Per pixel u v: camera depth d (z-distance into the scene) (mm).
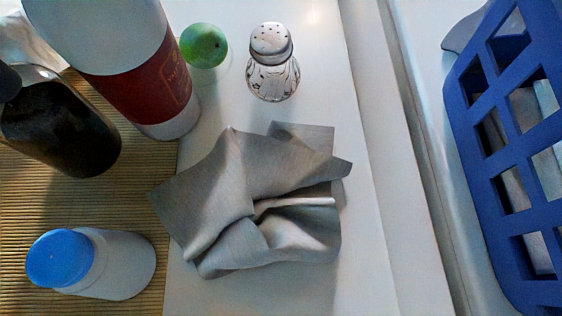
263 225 338
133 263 297
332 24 441
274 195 353
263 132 389
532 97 399
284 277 337
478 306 353
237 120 395
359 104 428
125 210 357
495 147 386
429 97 428
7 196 363
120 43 232
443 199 400
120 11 220
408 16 470
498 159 321
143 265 313
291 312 327
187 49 376
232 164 353
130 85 271
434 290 353
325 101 402
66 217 355
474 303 358
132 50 242
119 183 367
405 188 389
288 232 322
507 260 327
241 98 404
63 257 236
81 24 214
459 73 372
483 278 356
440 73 439
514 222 309
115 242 279
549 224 267
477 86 426
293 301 330
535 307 305
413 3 477
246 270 340
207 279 335
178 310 328
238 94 406
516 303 332
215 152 375
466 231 373
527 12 262
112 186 366
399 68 491
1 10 403
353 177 372
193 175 371
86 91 405
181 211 355
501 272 340
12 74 253
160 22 256
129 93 281
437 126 414
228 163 354
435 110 422
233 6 450
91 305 327
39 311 326
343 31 442
